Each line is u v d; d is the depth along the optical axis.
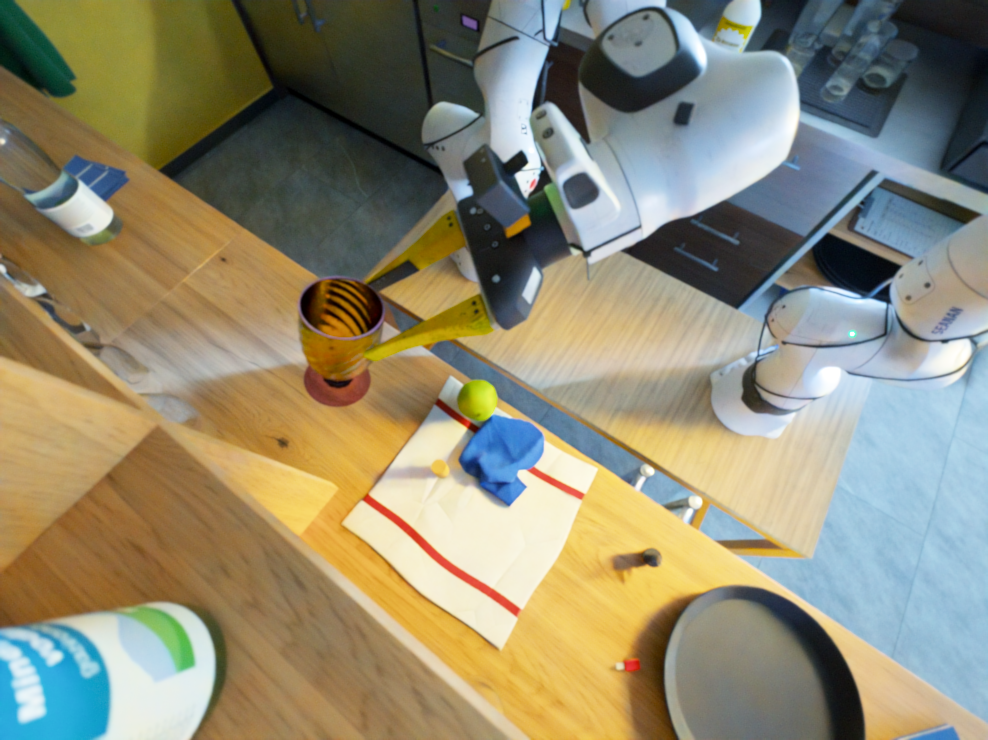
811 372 0.679
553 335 1.018
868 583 1.424
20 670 0.154
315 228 2.044
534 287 0.349
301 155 2.243
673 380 0.970
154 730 0.198
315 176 2.182
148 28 1.798
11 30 1.392
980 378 1.721
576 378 0.973
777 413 0.813
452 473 0.691
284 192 2.138
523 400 1.689
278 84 2.357
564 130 0.278
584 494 0.676
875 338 0.583
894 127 1.020
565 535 0.653
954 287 0.463
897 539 1.479
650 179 0.305
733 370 0.896
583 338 1.015
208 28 1.972
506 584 0.626
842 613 1.389
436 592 0.622
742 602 0.613
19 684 0.151
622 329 1.024
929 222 1.229
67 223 0.816
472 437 0.707
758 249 1.385
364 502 0.673
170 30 1.862
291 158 2.235
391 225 2.050
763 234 1.334
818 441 0.913
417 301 1.058
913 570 1.439
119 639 0.197
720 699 0.568
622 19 0.334
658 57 0.305
